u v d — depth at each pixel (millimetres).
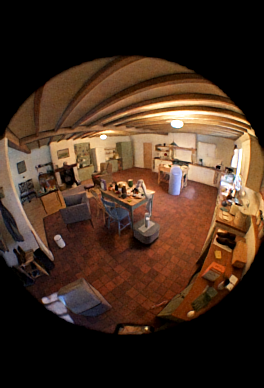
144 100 1270
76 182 5799
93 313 685
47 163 4587
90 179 6386
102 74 449
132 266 1651
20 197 3898
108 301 1052
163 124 3105
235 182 2382
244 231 870
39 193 2967
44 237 2177
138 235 2093
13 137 963
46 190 3284
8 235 896
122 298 1109
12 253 919
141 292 1192
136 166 8745
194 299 449
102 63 331
